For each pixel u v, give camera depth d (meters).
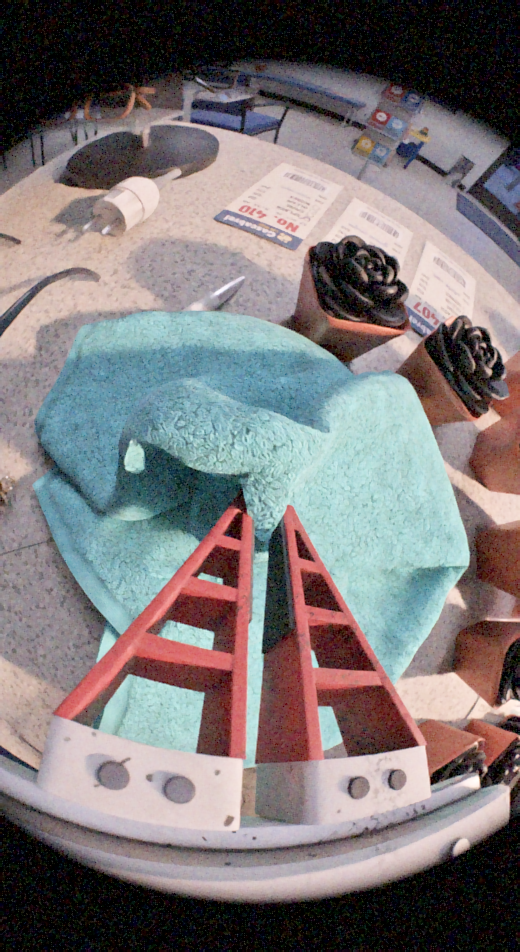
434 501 0.132
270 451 0.076
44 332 0.154
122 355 0.138
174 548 0.119
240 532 0.078
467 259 0.254
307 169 0.223
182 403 0.081
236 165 0.205
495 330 0.241
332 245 0.130
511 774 0.111
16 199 0.155
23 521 0.141
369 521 0.120
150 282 0.172
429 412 0.172
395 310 0.132
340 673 0.051
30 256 0.156
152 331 0.137
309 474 0.103
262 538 0.086
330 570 0.126
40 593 0.138
